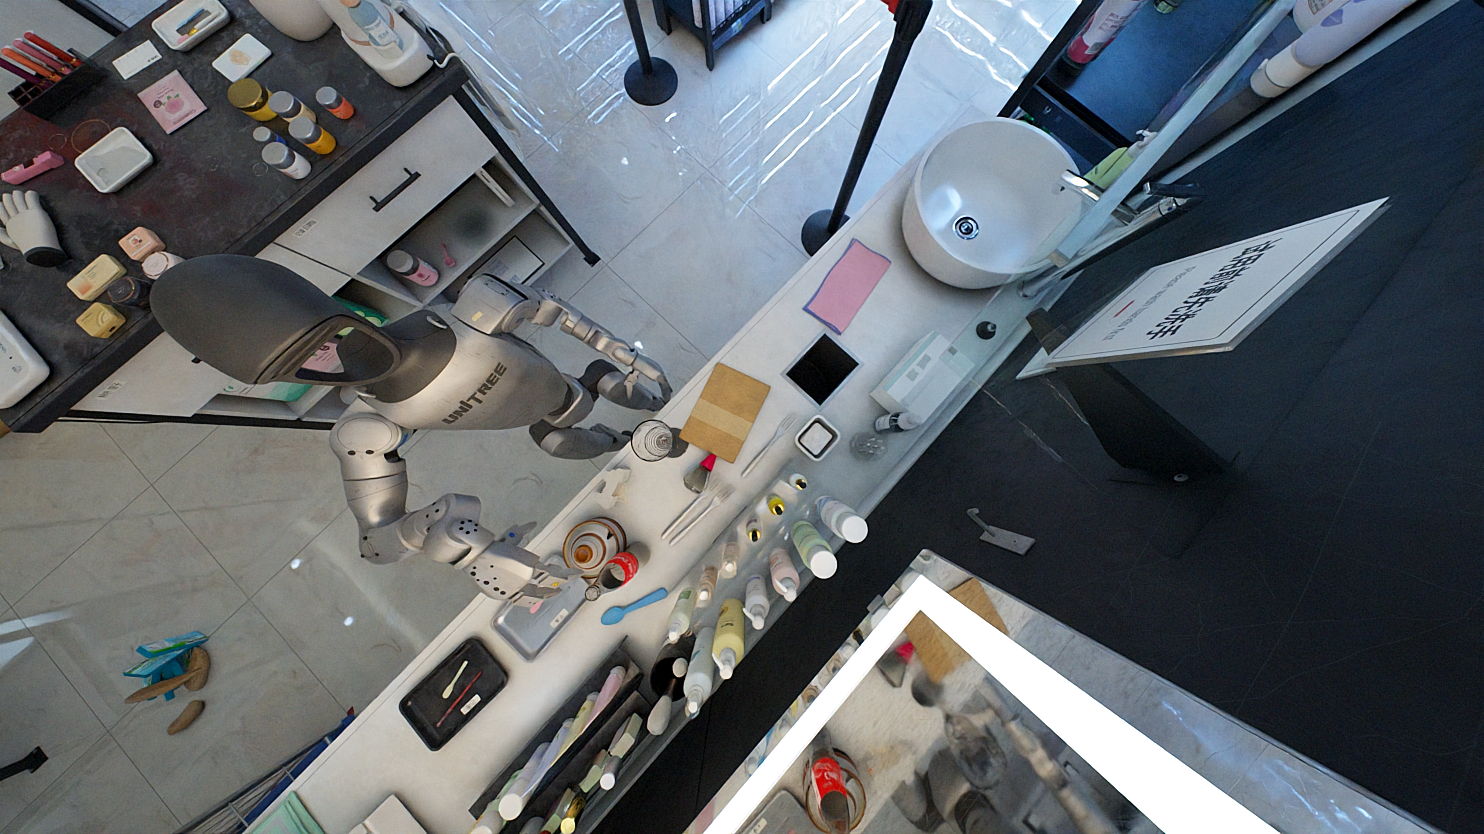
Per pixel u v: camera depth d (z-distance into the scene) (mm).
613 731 588
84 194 792
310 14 819
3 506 1521
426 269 1172
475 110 942
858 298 777
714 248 1699
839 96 1807
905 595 365
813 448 697
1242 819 127
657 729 536
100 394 788
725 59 1827
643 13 1856
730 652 469
